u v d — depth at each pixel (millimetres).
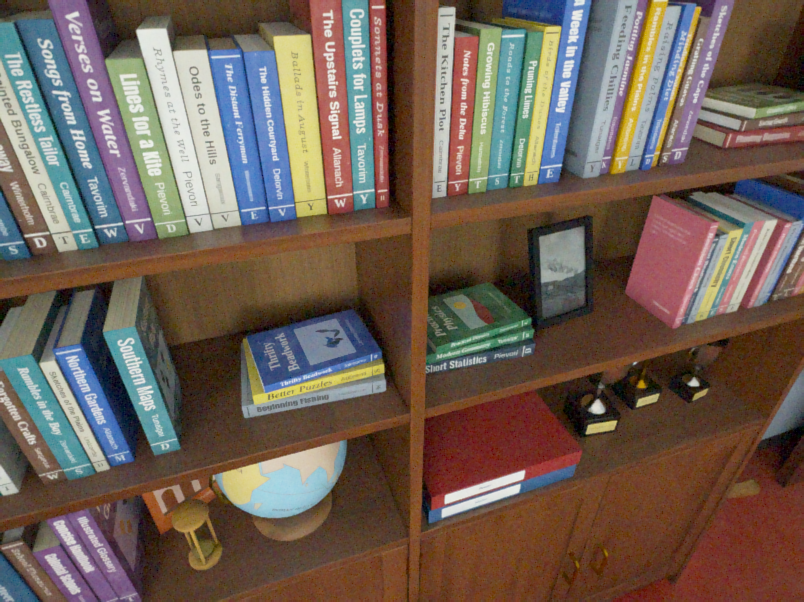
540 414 1051
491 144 591
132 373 595
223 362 828
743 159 714
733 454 1191
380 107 519
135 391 609
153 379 609
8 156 439
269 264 846
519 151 605
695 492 1256
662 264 890
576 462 993
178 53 442
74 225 483
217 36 650
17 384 548
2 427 618
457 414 1053
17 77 410
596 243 1072
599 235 1062
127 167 475
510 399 1088
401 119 531
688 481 1206
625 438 1099
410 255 590
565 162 682
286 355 755
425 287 614
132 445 668
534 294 869
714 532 1703
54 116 436
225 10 638
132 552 824
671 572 1504
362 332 802
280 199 537
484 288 908
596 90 601
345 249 879
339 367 743
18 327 575
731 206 878
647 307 944
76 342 562
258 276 851
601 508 1111
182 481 655
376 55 490
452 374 801
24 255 483
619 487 1085
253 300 872
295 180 535
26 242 481
